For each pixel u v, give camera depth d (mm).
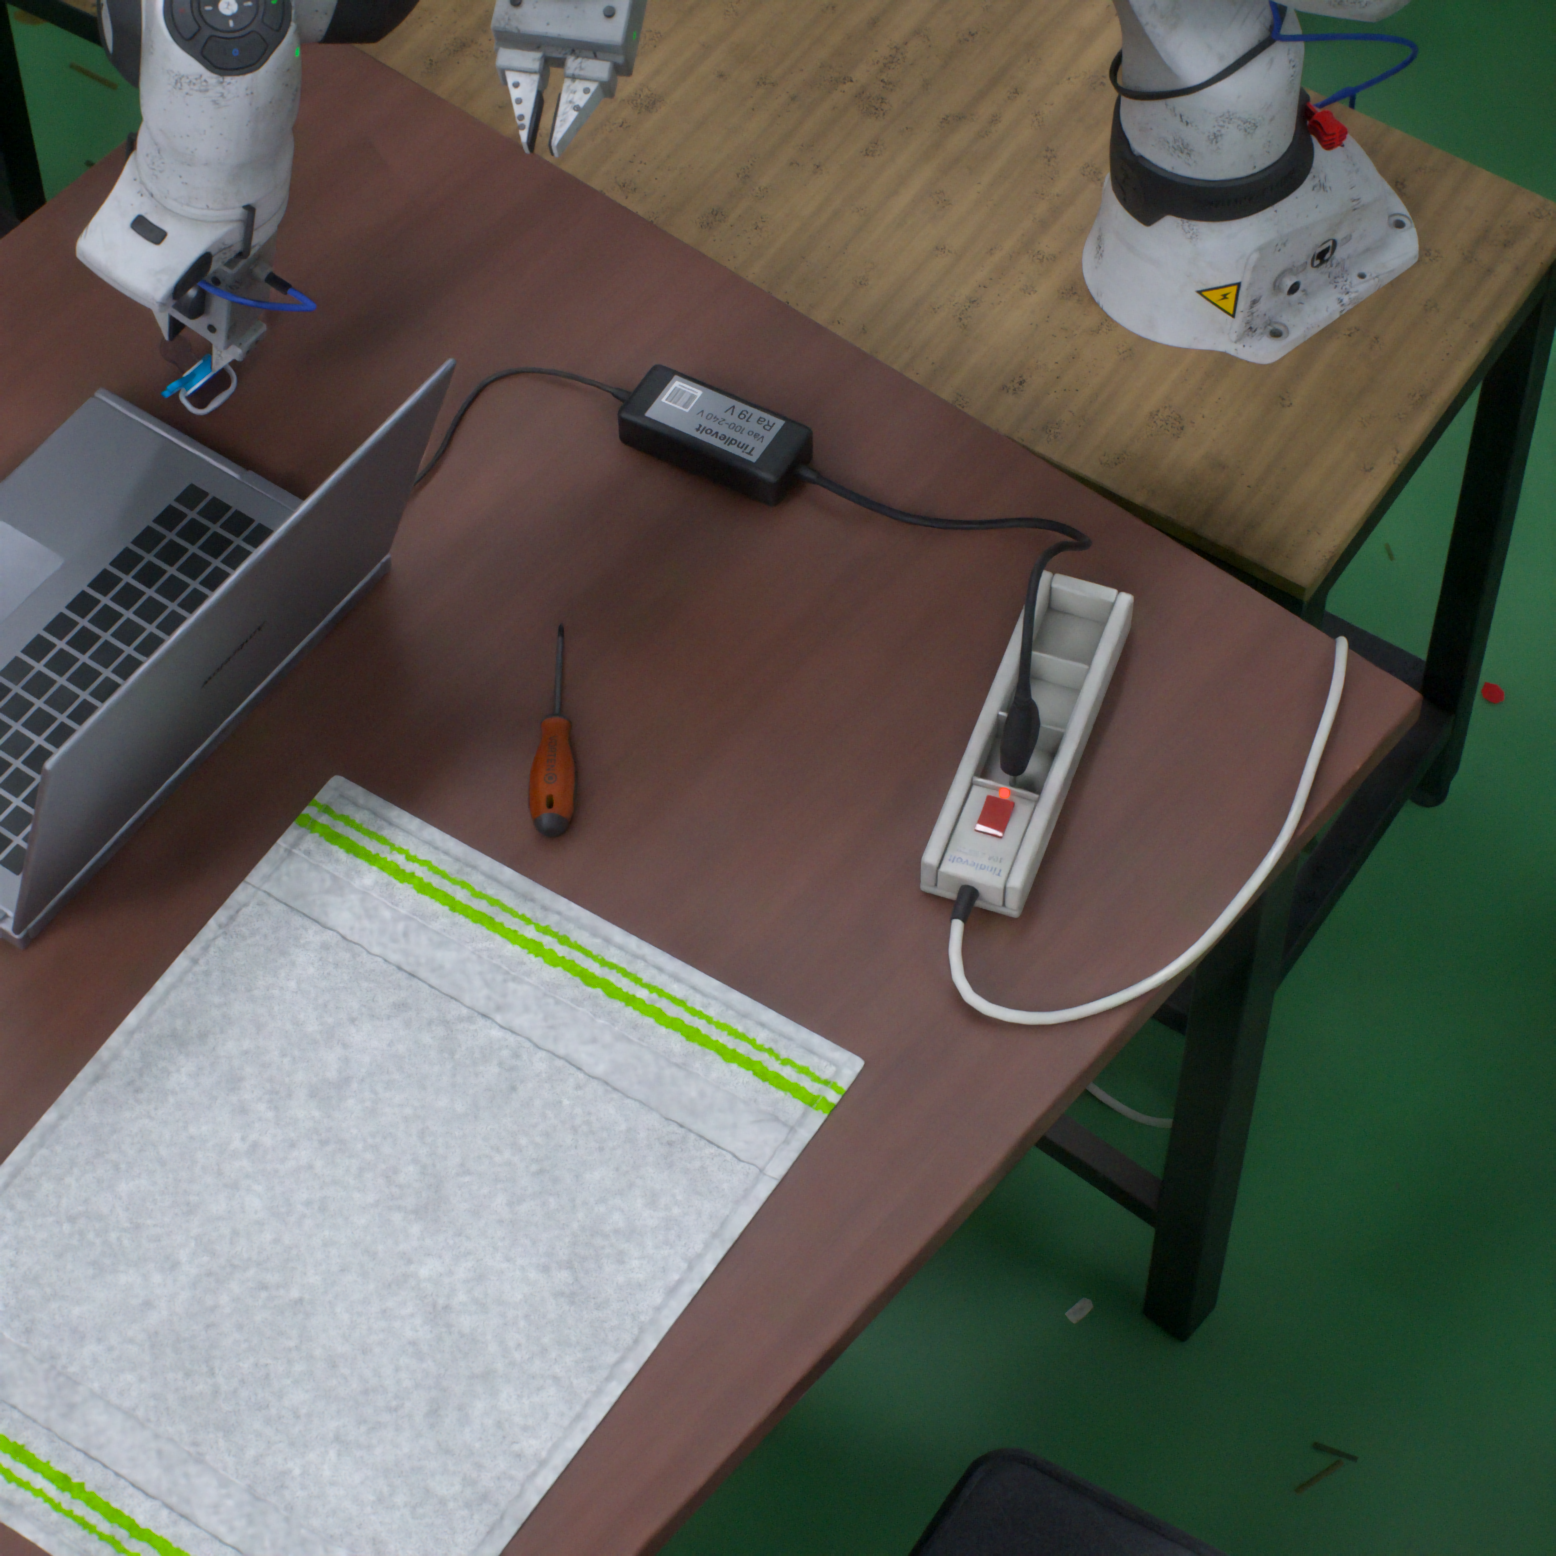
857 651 2293
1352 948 3067
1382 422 2502
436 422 2392
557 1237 2073
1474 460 2801
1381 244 2576
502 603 2313
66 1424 2010
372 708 2271
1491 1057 3010
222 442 2385
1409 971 3055
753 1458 2823
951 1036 2145
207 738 2236
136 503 2337
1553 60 3626
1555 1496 2799
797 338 2429
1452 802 3145
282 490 2341
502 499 2358
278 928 2183
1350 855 2952
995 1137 2109
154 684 2029
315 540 2121
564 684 2280
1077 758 2232
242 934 2181
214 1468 1996
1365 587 3268
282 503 2336
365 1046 2140
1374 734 2258
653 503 2356
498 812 2229
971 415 2505
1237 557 2445
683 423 2351
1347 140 2545
